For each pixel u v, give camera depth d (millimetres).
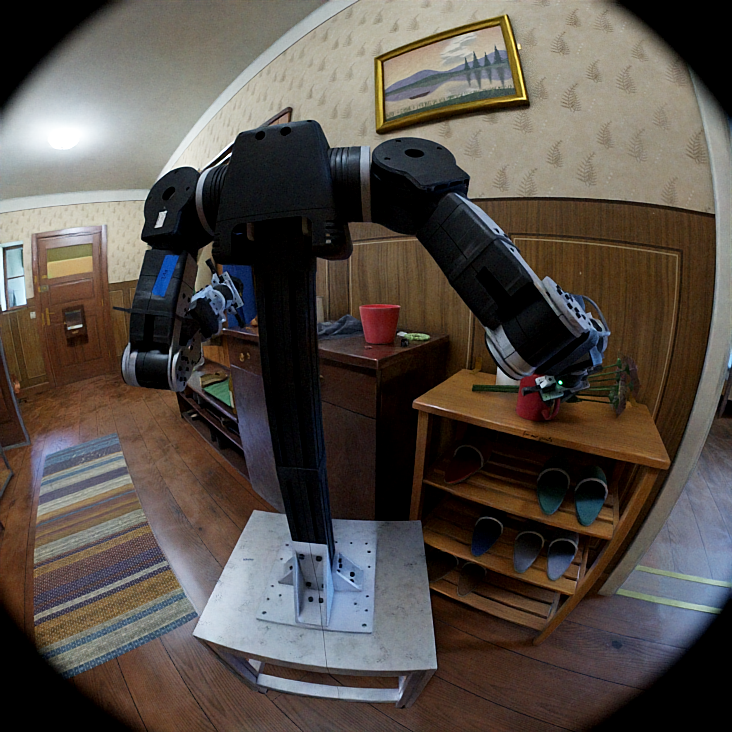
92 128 1381
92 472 1318
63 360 2783
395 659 328
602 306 613
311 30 940
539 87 523
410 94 776
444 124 755
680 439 488
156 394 2706
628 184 473
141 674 391
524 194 677
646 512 560
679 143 329
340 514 899
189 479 1468
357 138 976
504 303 256
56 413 2004
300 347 349
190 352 361
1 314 1920
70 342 2847
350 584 467
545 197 641
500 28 490
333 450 838
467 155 746
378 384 690
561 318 197
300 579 440
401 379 762
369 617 413
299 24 972
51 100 810
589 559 695
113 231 3057
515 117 609
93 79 864
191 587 793
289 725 364
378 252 1048
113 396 2574
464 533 780
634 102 367
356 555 573
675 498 485
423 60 695
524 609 633
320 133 260
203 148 1879
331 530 486
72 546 759
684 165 343
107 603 584
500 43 518
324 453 439
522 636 594
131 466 1483
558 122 536
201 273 1808
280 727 354
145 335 312
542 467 674
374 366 659
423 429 697
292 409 370
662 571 597
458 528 805
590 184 545
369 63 831
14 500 837
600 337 332
